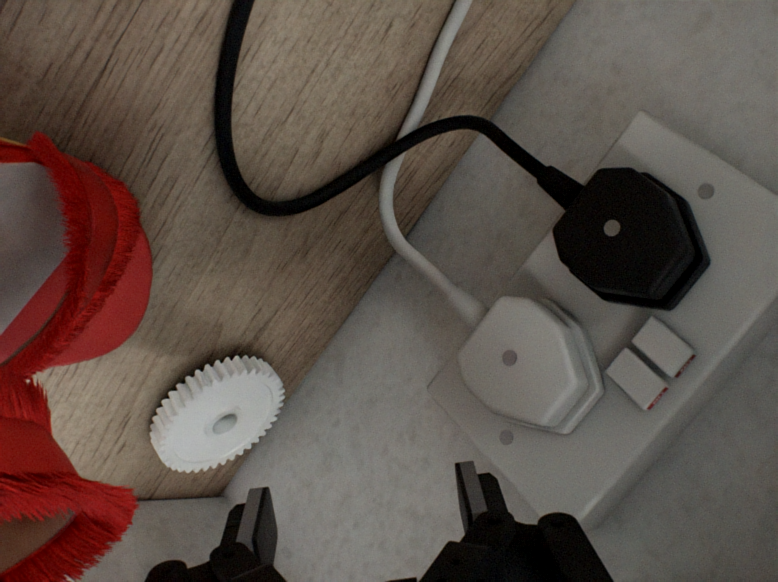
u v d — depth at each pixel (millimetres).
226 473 439
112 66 251
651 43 347
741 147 317
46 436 154
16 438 143
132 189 285
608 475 291
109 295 296
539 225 365
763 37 319
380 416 399
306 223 353
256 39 278
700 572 299
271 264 356
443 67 344
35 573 171
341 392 416
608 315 301
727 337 274
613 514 323
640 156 304
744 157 316
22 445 143
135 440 374
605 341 300
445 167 388
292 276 369
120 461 376
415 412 387
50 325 244
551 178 305
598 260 283
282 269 362
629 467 289
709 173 287
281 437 435
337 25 295
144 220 297
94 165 268
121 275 269
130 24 246
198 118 284
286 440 433
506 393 295
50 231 264
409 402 390
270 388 383
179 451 372
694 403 294
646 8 351
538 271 321
